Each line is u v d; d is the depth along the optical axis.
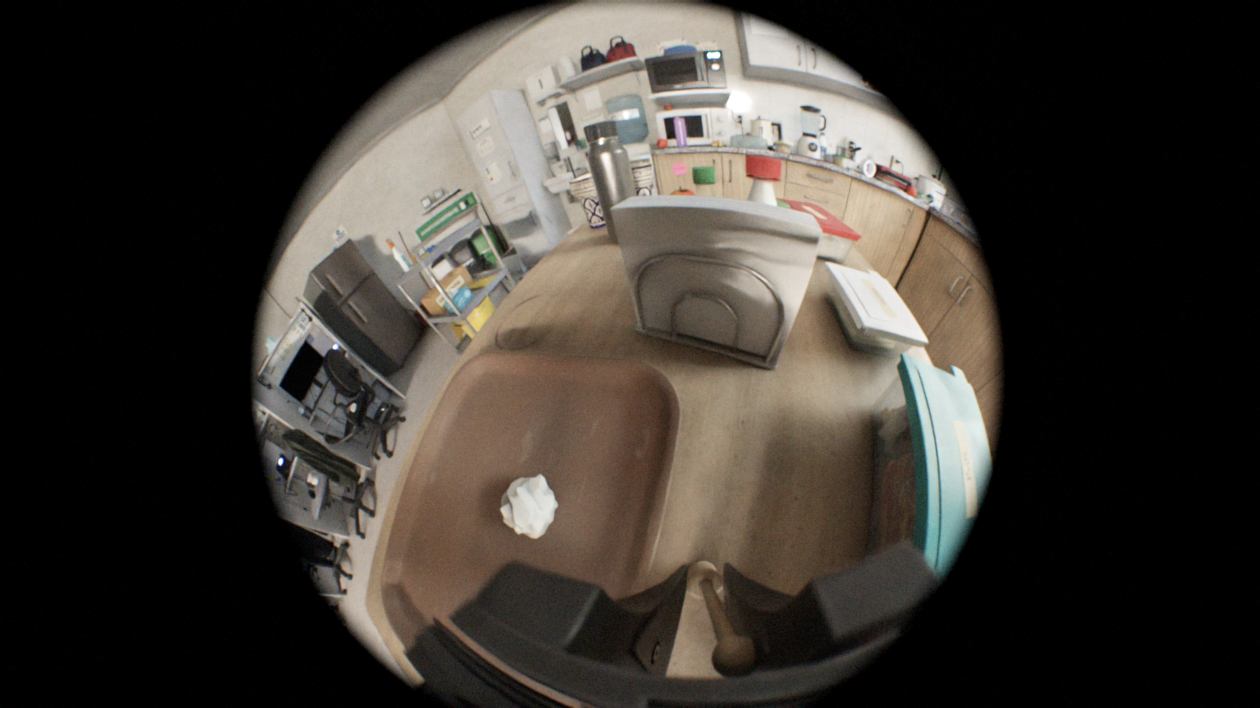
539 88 0.767
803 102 0.487
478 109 0.710
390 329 1.663
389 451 1.127
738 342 0.189
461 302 0.967
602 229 0.463
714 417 0.170
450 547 0.131
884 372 0.141
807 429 0.143
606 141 0.231
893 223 0.556
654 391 0.177
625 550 0.123
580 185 0.367
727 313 0.171
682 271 0.161
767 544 0.106
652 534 0.113
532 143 1.205
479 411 0.218
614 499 0.146
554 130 1.178
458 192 1.631
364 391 1.041
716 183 0.986
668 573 0.111
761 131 0.692
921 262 0.511
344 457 0.850
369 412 1.478
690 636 0.079
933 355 0.513
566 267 0.372
